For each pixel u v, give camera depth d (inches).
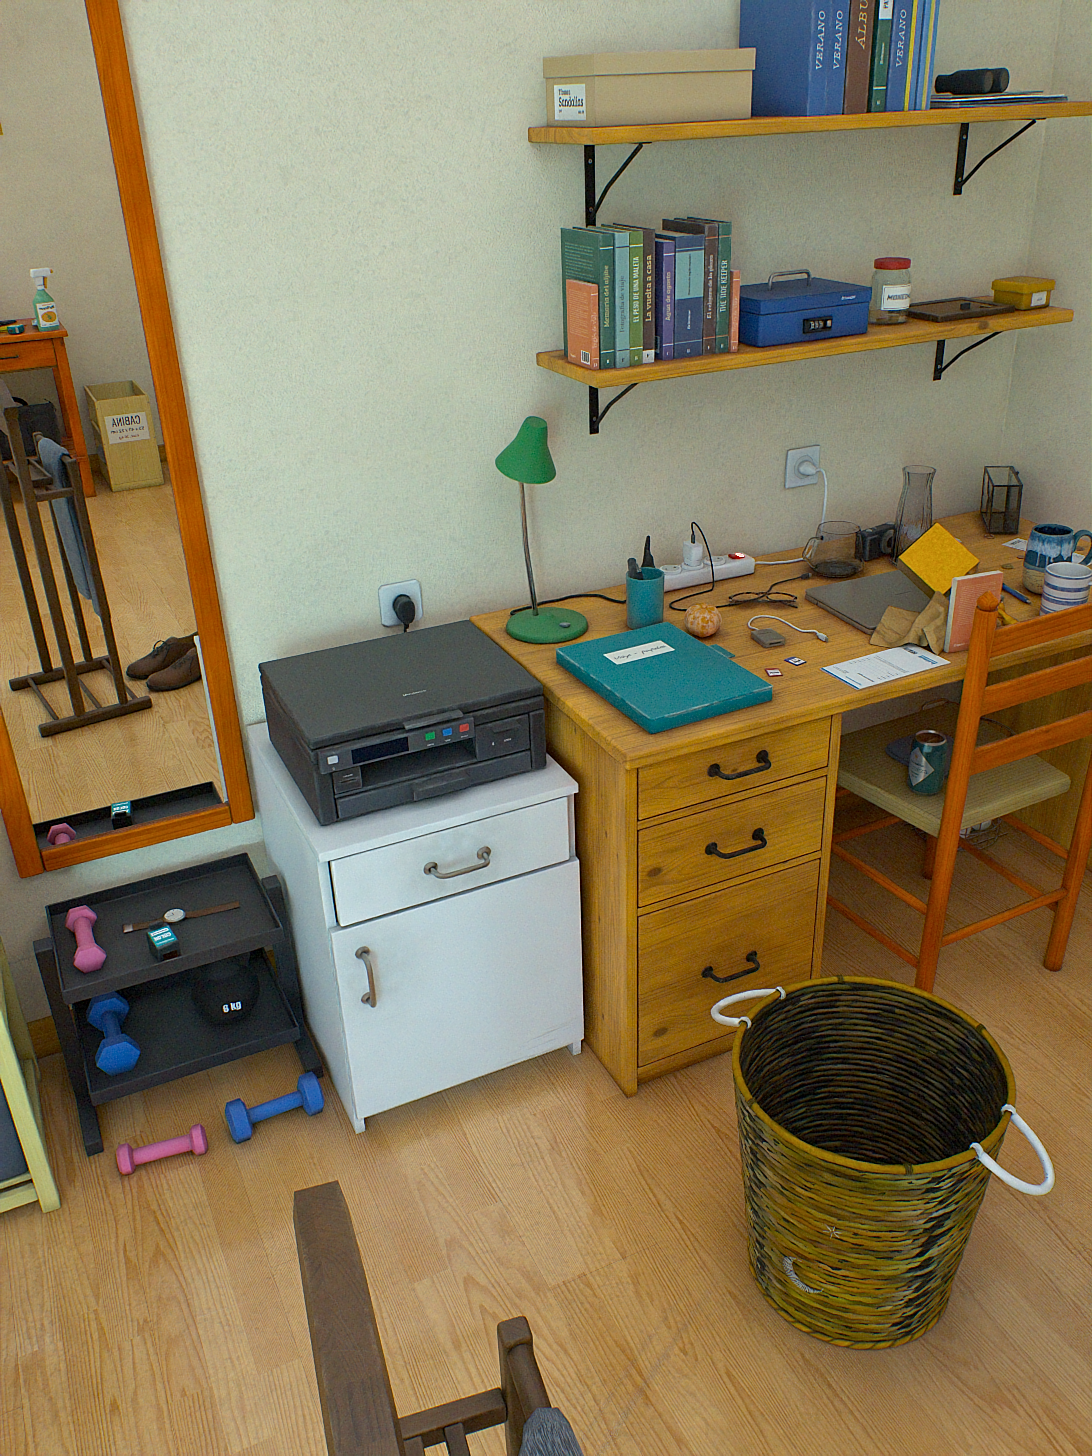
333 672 84.74
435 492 91.87
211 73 74.51
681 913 84.71
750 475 103.53
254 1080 93.34
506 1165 85.08
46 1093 92.91
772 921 89.07
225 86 75.11
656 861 81.70
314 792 78.03
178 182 76.13
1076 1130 86.04
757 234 94.69
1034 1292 74.77
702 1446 67.07
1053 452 108.90
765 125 80.74
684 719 78.54
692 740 77.32
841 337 91.58
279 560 88.80
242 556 87.50
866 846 118.67
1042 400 108.70
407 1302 75.72
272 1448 67.83
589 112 77.45
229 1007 91.18
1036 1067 91.60
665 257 83.17
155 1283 77.59
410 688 82.01
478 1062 89.35
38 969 93.72
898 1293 68.99
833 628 91.75
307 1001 95.24
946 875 88.25
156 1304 76.23
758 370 99.69
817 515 108.35
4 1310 76.24
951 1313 73.71
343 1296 29.35
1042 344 107.30
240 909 90.63
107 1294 77.00
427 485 91.37
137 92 73.26
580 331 84.52
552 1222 80.67
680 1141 86.44
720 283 85.70
